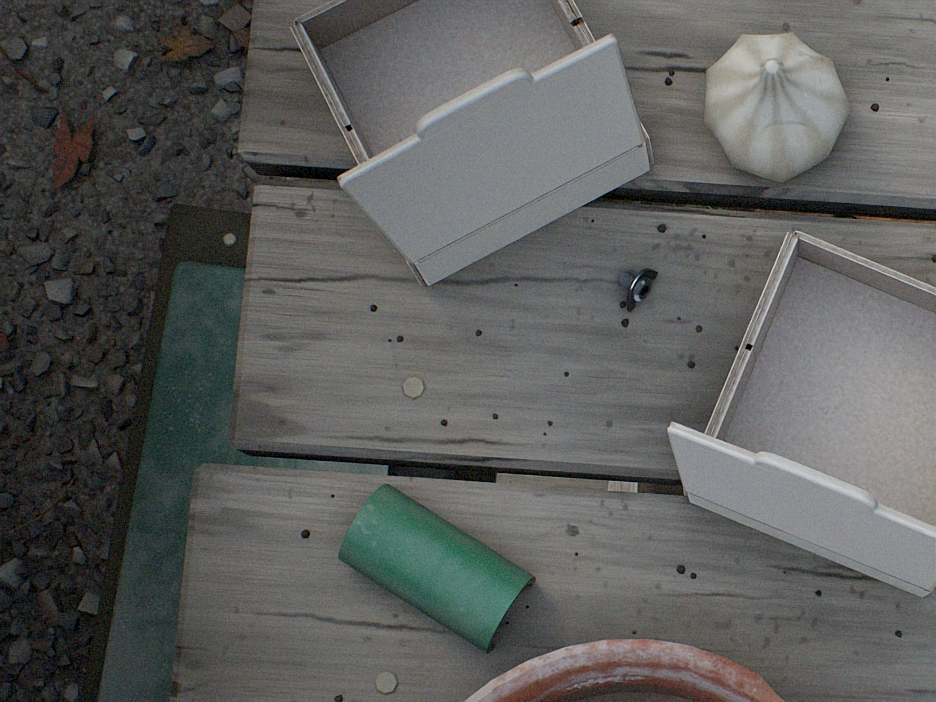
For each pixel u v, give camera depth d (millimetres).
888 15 847
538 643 814
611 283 832
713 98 818
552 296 832
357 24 837
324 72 808
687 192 841
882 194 838
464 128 714
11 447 1651
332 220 835
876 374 826
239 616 815
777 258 800
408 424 825
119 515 1592
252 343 828
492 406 826
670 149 840
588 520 820
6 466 1647
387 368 827
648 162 828
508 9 844
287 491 821
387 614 815
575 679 792
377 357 828
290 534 819
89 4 1695
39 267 1669
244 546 818
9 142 1681
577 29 811
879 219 1671
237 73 1688
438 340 829
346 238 834
